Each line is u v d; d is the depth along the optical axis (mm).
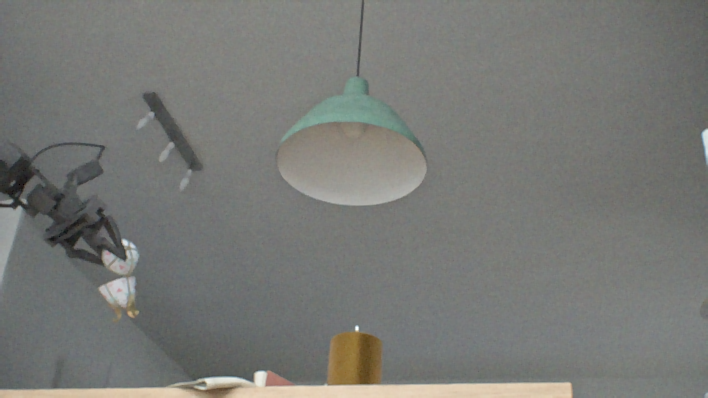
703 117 3715
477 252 4886
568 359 6192
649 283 5090
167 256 5160
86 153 4245
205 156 4205
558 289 5230
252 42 3472
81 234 1433
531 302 5410
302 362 6563
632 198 4303
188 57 3575
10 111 3979
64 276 5233
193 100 3825
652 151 3950
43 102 3904
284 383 1251
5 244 3130
